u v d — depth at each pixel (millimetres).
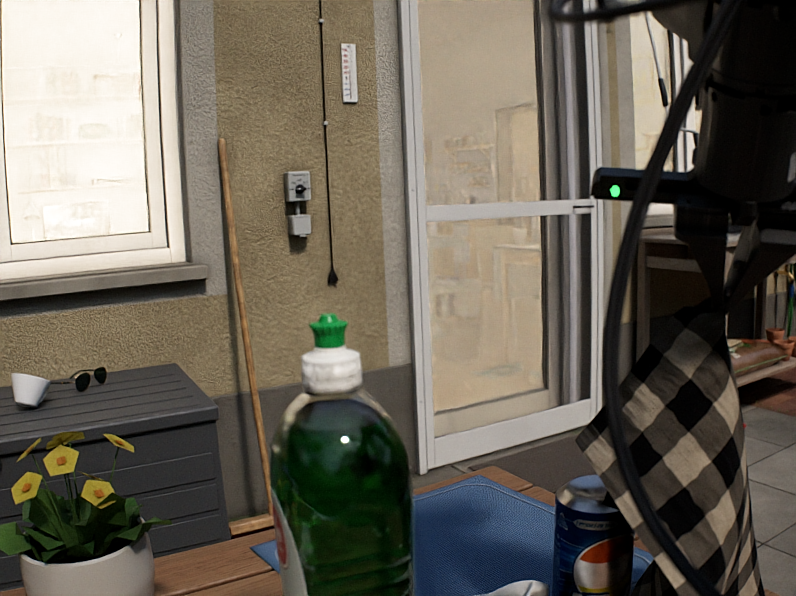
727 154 330
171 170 2189
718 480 388
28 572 456
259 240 2269
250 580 605
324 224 2378
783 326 3925
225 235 2209
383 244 2502
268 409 2344
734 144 324
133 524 528
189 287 2169
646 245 3085
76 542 502
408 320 2591
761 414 3082
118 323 2066
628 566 489
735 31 293
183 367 2187
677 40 3354
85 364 2027
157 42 2143
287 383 2377
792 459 2525
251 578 609
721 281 382
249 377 2115
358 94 2383
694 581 242
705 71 258
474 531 688
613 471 424
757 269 364
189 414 1604
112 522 491
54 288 1916
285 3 2208
